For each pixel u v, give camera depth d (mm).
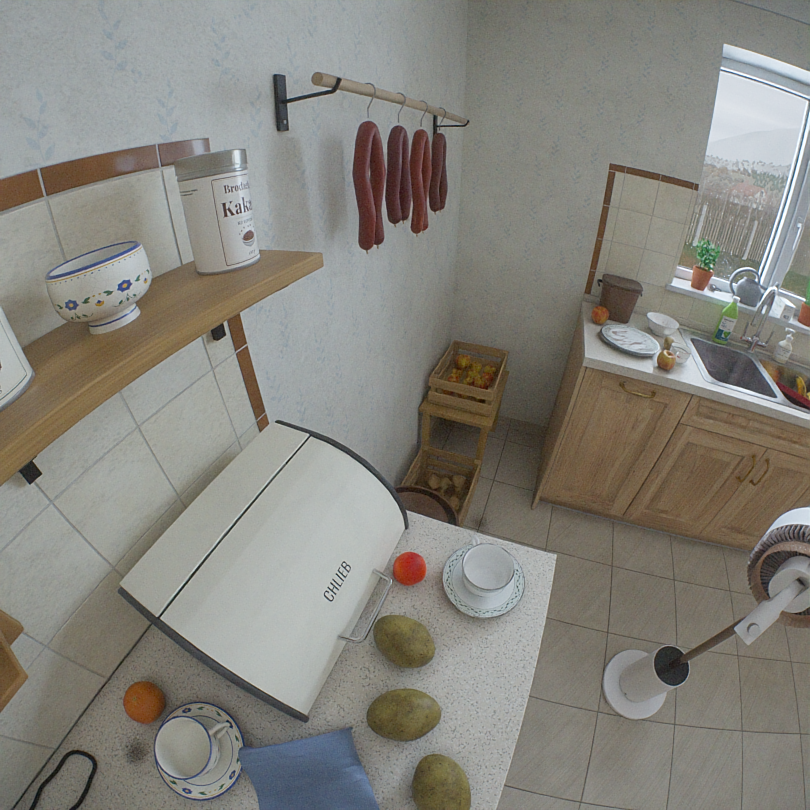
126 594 354
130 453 421
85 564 363
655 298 1476
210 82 362
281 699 358
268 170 530
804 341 1218
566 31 974
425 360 1680
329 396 939
